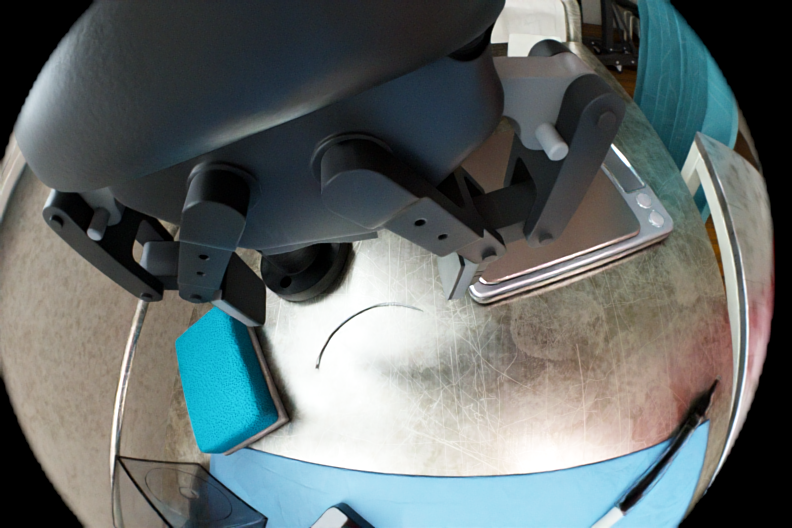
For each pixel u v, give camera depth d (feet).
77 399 0.515
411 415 0.507
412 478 0.449
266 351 0.666
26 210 0.381
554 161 0.196
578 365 0.449
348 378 0.577
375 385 0.554
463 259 0.328
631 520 0.255
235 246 0.185
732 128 0.895
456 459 0.445
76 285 0.584
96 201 0.173
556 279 0.518
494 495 0.391
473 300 0.572
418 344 0.567
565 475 0.366
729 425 0.242
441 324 0.571
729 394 0.254
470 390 0.496
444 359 0.537
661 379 0.369
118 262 0.215
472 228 0.225
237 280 0.365
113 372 0.675
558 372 0.457
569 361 0.458
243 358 0.572
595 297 0.490
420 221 0.210
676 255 0.449
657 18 1.263
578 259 0.497
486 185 0.624
